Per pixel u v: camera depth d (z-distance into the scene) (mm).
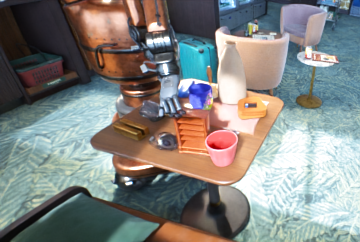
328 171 1873
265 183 1704
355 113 2654
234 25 4740
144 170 1392
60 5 2211
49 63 2200
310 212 1549
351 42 5072
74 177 1561
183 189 1581
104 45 985
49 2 2065
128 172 1374
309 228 1455
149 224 856
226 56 1051
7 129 1844
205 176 793
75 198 888
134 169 1373
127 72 1093
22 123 1920
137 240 809
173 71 706
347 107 2744
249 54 2104
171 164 818
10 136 1789
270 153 1967
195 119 820
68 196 936
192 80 1259
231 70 1070
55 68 2271
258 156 1922
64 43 2255
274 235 1393
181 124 828
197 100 1019
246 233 1384
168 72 698
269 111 1165
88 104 2229
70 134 1880
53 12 2109
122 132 901
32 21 2203
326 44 4730
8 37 2218
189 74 2556
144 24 911
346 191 1728
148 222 860
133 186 1457
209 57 2434
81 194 921
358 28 6307
